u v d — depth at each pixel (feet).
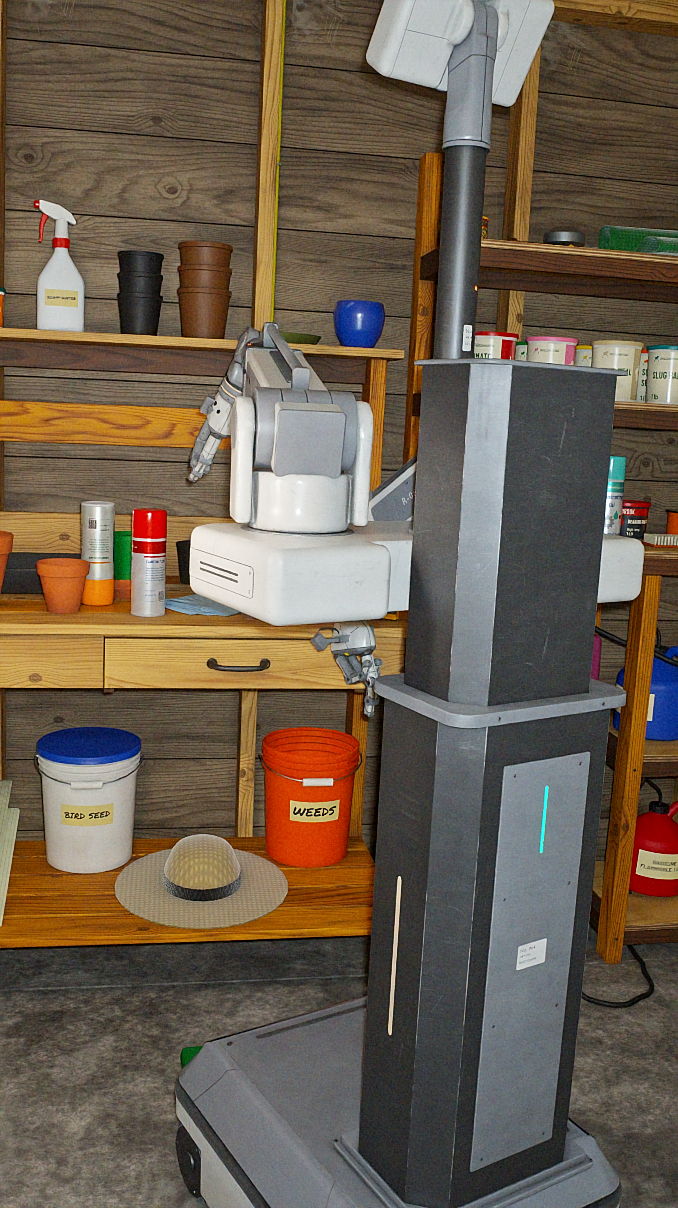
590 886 4.366
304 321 8.361
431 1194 4.273
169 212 8.041
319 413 4.242
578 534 4.085
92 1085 6.411
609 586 4.786
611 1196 4.823
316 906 7.324
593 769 4.252
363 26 8.038
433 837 4.028
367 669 5.915
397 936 4.255
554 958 4.317
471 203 4.296
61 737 7.866
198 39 7.853
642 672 7.783
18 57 7.662
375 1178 4.475
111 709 8.647
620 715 8.032
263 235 7.910
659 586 7.684
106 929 6.845
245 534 4.298
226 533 4.311
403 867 4.196
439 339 4.420
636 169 8.599
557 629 4.113
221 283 7.518
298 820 7.857
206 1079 5.353
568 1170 4.596
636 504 8.294
